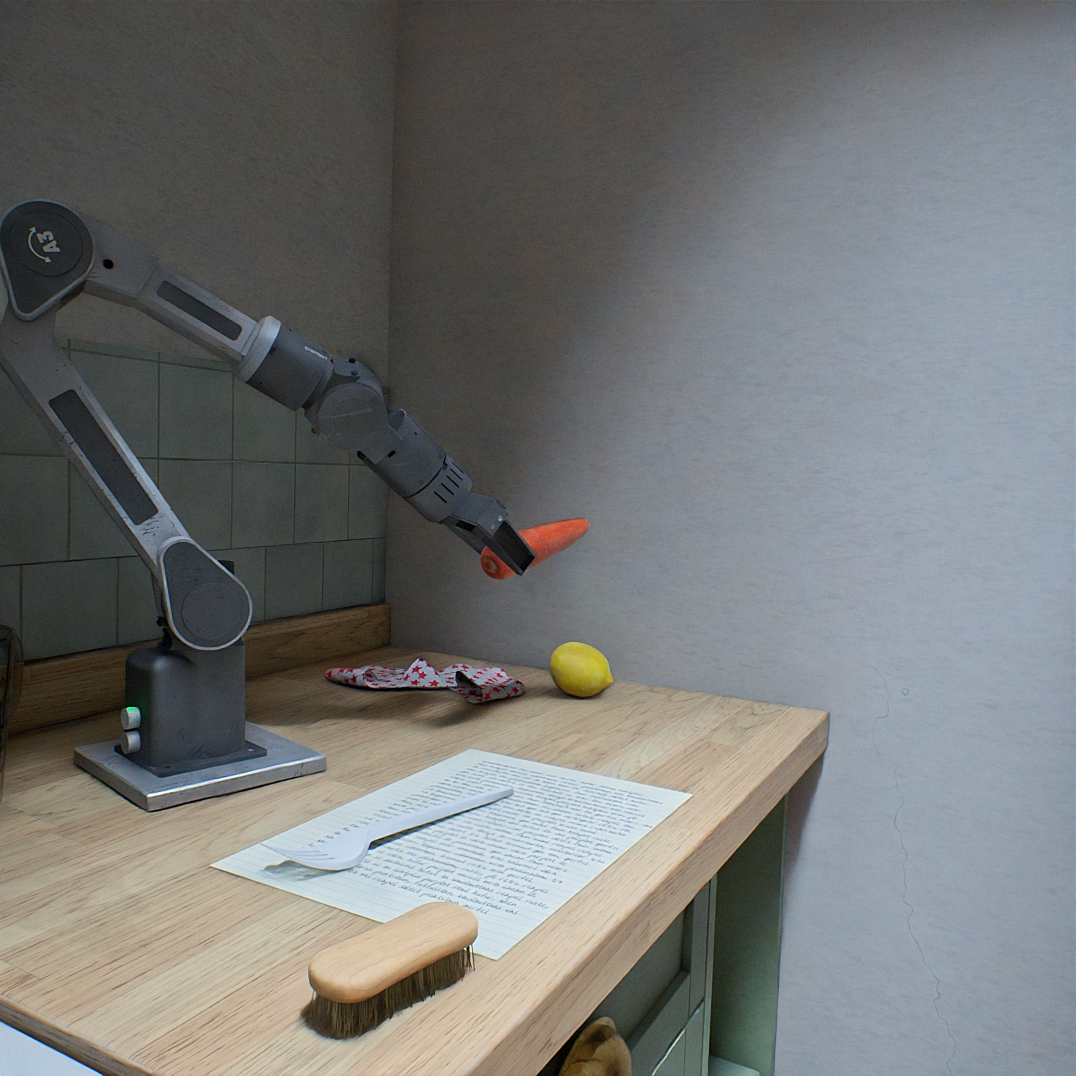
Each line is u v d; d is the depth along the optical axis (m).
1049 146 0.910
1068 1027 0.933
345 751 0.824
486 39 1.208
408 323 1.287
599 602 1.164
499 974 0.469
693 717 0.980
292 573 1.153
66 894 0.539
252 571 1.095
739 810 0.733
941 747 0.979
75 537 0.894
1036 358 0.922
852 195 0.999
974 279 0.946
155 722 0.711
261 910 0.527
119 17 0.912
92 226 0.678
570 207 1.160
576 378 1.166
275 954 0.481
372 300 1.270
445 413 1.264
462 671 1.050
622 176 1.125
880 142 0.984
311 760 0.758
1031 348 0.924
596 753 0.843
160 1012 0.427
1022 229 0.924
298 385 0.759
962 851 0.973
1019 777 0.944
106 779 0.717
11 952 0.474
